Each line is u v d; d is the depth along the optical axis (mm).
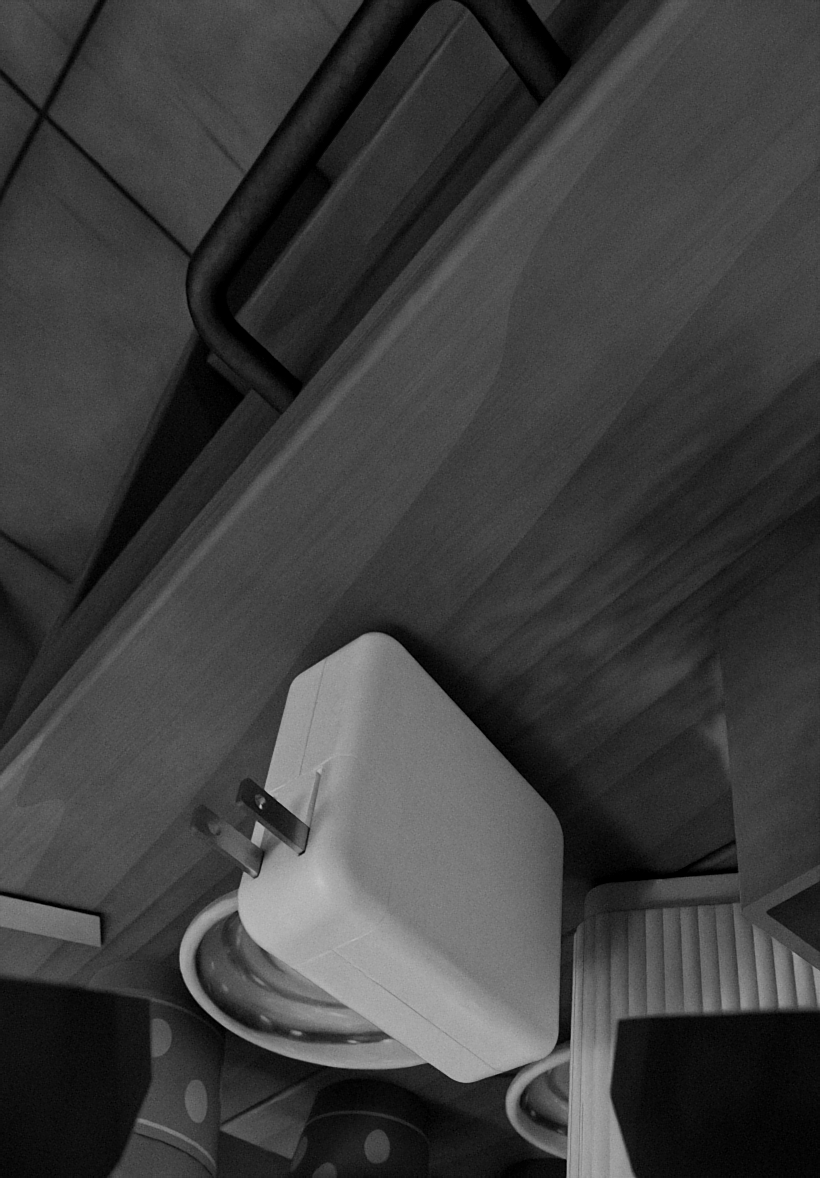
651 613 237
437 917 218
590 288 183
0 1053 83
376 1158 396
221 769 281
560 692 256
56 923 336
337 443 207
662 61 158
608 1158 257
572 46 234
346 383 198
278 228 732
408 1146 408
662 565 227
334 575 232
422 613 239
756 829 196
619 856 305
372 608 238
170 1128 324
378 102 771
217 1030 362
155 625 244
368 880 202
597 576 230
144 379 1025
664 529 220
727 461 208
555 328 189
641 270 181
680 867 308
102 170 888
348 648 233
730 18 154
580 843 301
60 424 1063
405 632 243
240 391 627
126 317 979
